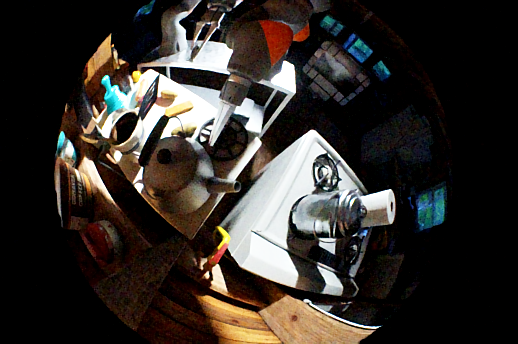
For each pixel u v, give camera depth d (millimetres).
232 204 1340
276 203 486
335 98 1919
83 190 87
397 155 1352
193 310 199
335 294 363
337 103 1941
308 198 464
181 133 303
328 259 488
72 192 52
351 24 1423
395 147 1367
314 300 512
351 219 289
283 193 504
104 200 130
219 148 479
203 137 485
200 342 82
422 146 855
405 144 1166
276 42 215
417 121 836
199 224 407
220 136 488
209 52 695
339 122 2301
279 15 186
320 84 1892
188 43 681
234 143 497
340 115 2405
